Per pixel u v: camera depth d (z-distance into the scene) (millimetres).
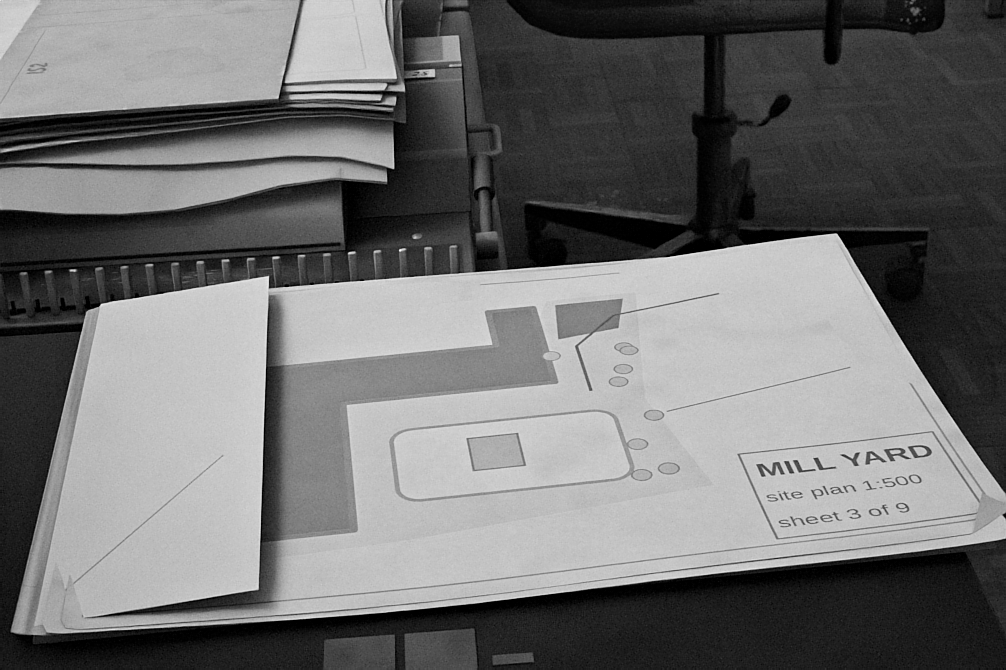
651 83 3398
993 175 2955
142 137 1088
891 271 2560
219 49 1161
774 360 895
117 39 1194
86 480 820
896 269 2557
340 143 1084
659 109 3279
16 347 953
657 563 748
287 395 886
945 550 751
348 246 1092
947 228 2787
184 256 1084
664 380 883
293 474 823
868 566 748
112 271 1077
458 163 1131
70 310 1034
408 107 1153
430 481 813
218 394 873
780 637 709
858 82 3356
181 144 1084
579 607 733
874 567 747
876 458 813
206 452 828
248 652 716
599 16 2157
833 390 867
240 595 742
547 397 873
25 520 807
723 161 2452
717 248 2486
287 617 728
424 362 909
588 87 3395
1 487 832
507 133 3210
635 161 3072
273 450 842
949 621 713
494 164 3088
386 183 1084
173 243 1083
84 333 953
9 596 756
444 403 873
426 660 706
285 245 1085
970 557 2030
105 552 767
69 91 1104
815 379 877
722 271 978
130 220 1081
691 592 738
